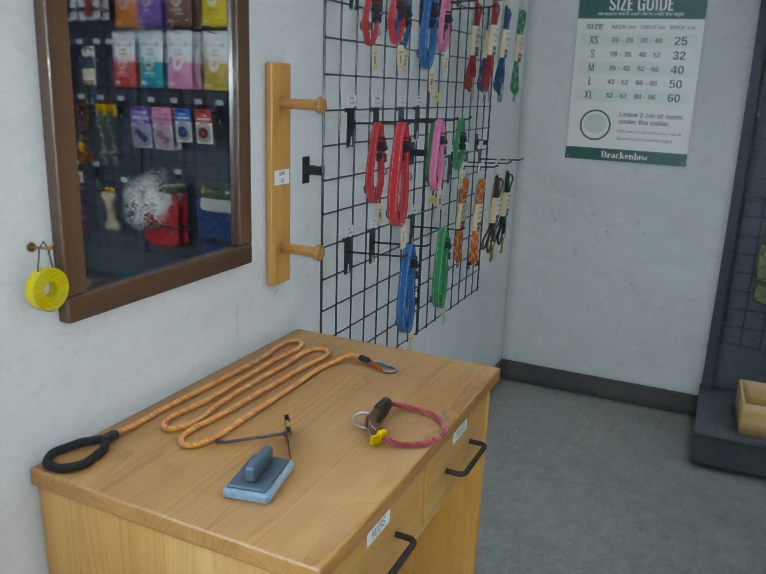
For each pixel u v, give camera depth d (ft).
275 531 3.026
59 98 3.216
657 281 10.272
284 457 3.632
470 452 4.724
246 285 4.889
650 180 10.002
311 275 5.668
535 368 11.329
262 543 2.943
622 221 10.288
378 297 6.884
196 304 4.436
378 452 3.717
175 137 3.994
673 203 9.943
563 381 11.183
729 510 8.076
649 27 9.546
